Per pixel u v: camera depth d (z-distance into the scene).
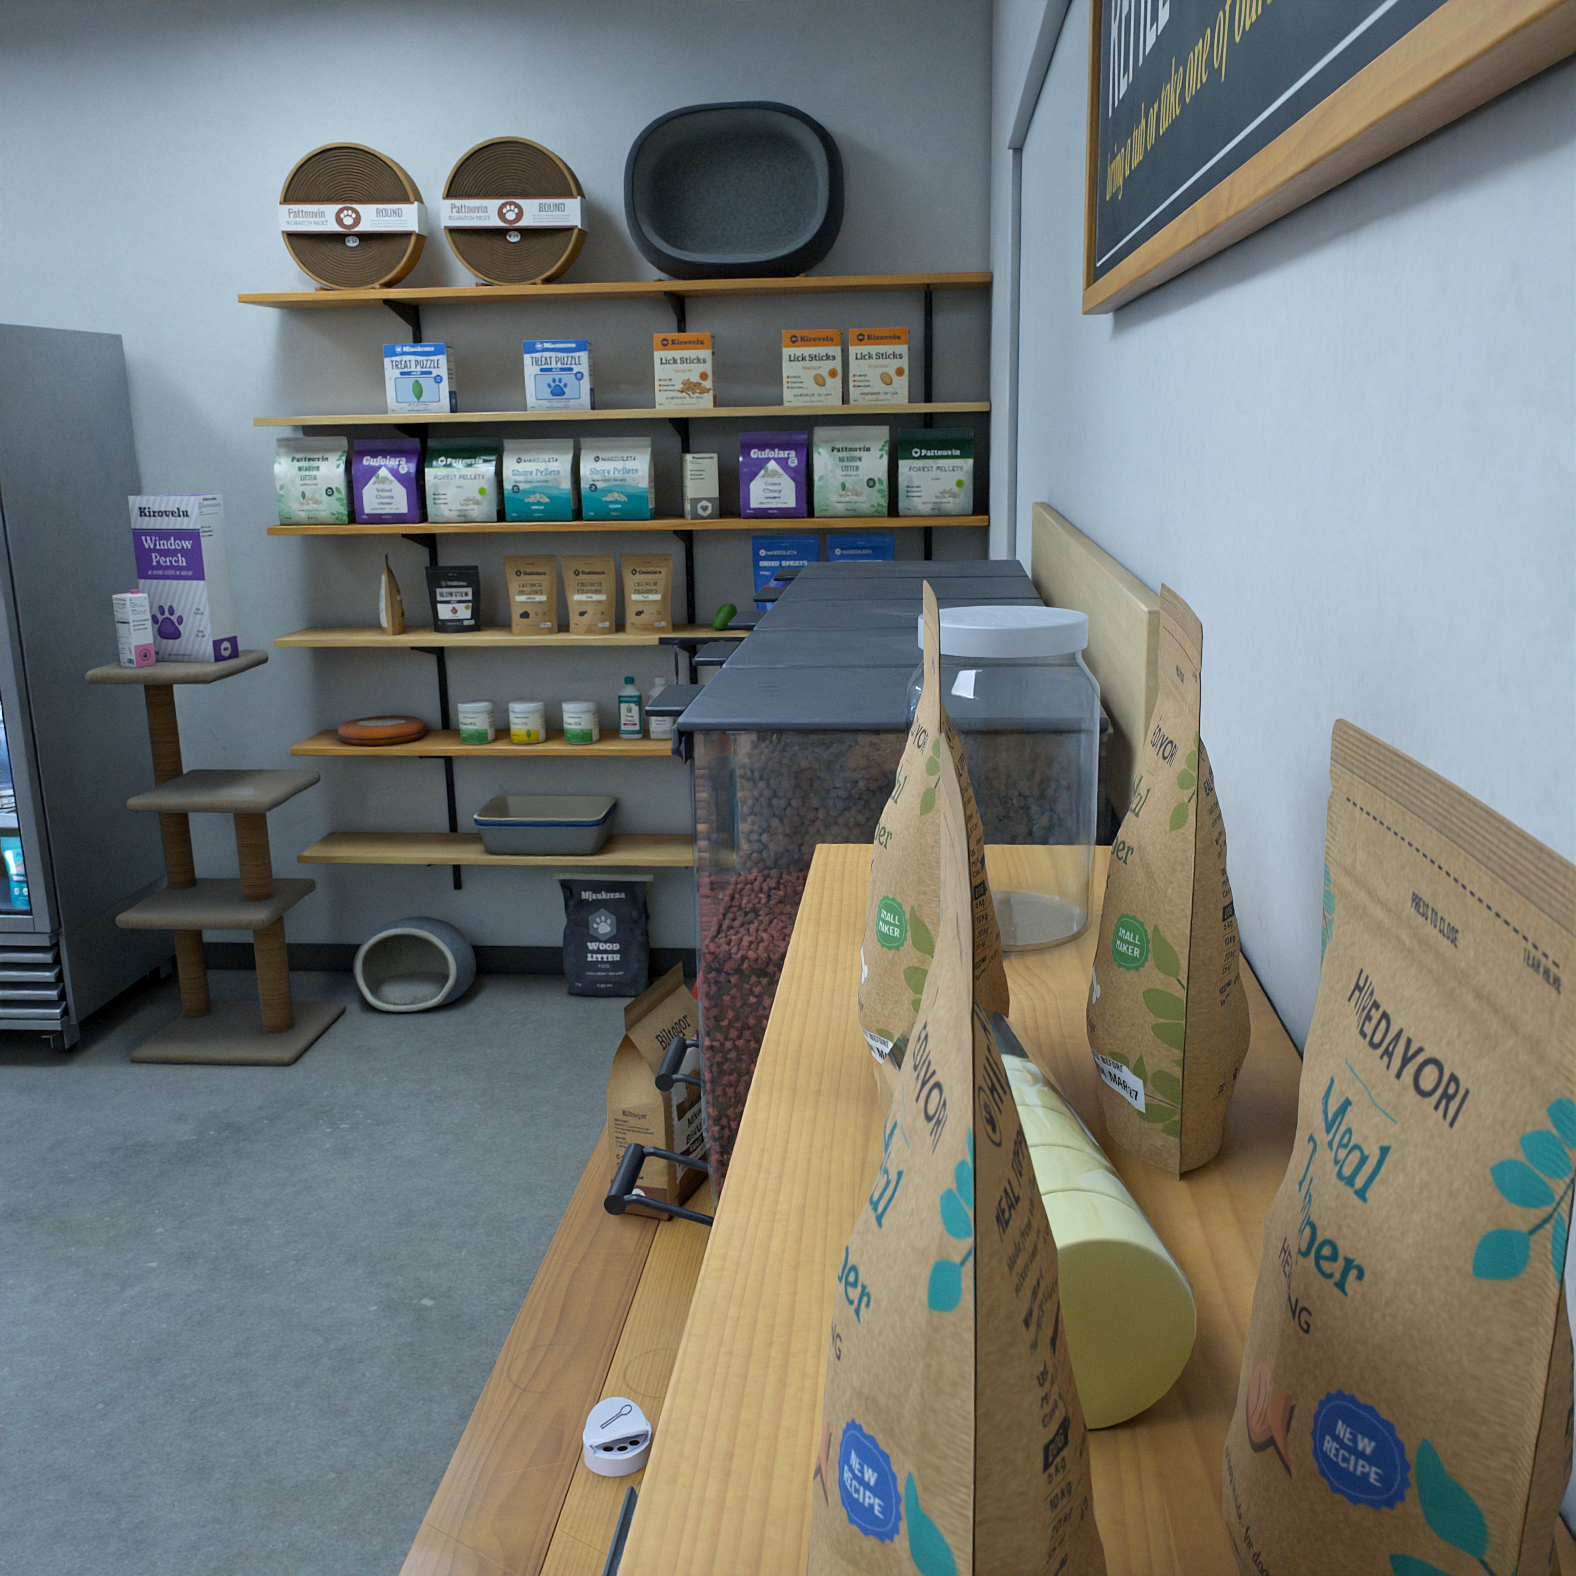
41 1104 4.274
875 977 0.595
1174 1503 0.386
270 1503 2.675
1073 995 0.722
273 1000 4.637
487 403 4.758
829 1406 0.297
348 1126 4.102
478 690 4.982
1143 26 1.037
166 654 4.431
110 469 4.688
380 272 4.475
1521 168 0.420
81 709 4.533
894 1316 0.264
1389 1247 0.277
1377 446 0.555
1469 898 0.274
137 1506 2.674
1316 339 0.645
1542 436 0.405
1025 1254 0.259
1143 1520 0.381
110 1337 3.173
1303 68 0.585
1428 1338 0.267
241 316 4.765
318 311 4.739
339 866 5.175
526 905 5.145
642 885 4.940
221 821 5.177
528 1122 4.104
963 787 0.566
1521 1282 0.249
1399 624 0.528
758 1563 0.369
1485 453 0.446
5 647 4.188
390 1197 3.722
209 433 4.863
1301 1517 0.298
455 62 4.528
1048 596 1.859
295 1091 4.324
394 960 5.141
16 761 4.266
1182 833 0.522
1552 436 0.398
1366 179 0.571
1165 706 0.593
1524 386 0.417
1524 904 0.250
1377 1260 0.280
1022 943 0.793
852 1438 0.282
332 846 4.955
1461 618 0.466
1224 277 0.850
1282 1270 0.321
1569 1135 0.234
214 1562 2.539
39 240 4.768
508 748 4.706
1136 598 1.060
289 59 4.570
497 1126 4.084
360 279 4.483
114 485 4.711
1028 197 2.649
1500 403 0.435
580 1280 1.773
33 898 4.362
